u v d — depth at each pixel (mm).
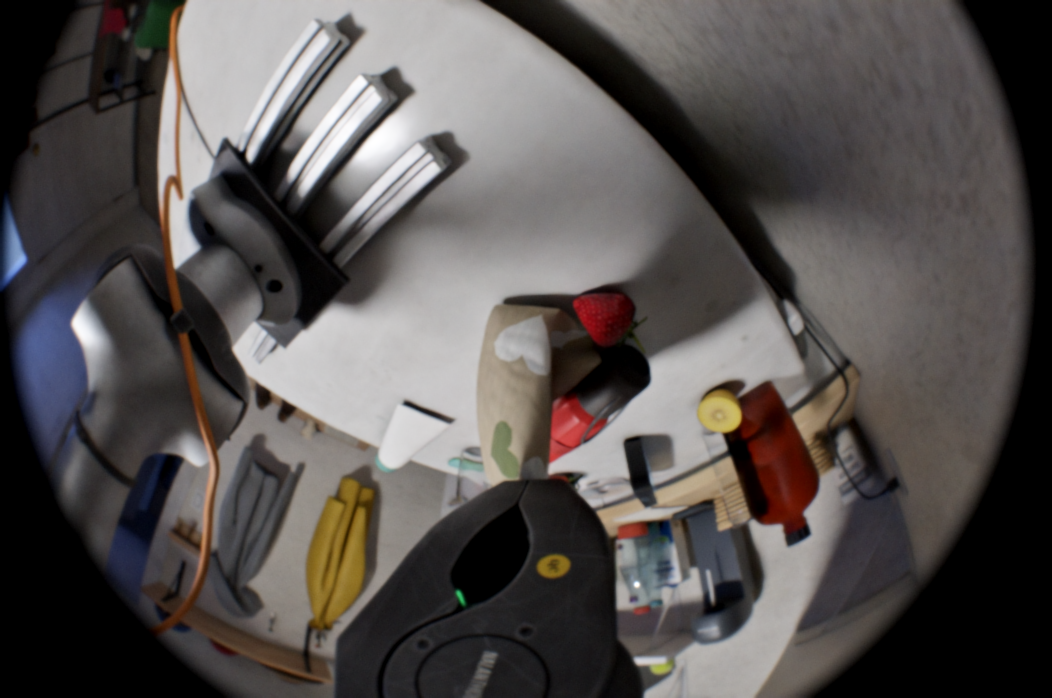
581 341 222
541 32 400
